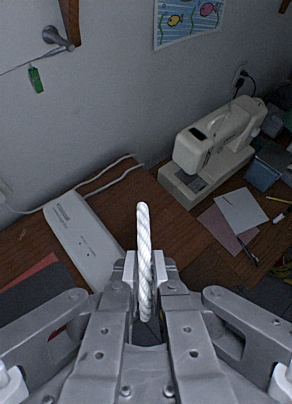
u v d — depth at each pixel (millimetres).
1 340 62
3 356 57
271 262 704
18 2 272
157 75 582
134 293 102
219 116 585
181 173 774
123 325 65
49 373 72
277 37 824
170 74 611
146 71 546
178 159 657
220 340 84
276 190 841
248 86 1002
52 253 563
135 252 130
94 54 422
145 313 143
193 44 573
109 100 543
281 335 62
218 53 671
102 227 528
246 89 1013
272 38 806
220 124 595
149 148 842
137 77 543
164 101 688
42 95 417
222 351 80
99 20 373
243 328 70
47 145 519
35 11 297
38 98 416
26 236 585
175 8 446
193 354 55
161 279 100
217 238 743
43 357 70
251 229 758
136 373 54
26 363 64
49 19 319
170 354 57
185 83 686
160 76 592
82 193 650
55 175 614
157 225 600
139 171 687
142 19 424
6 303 499
